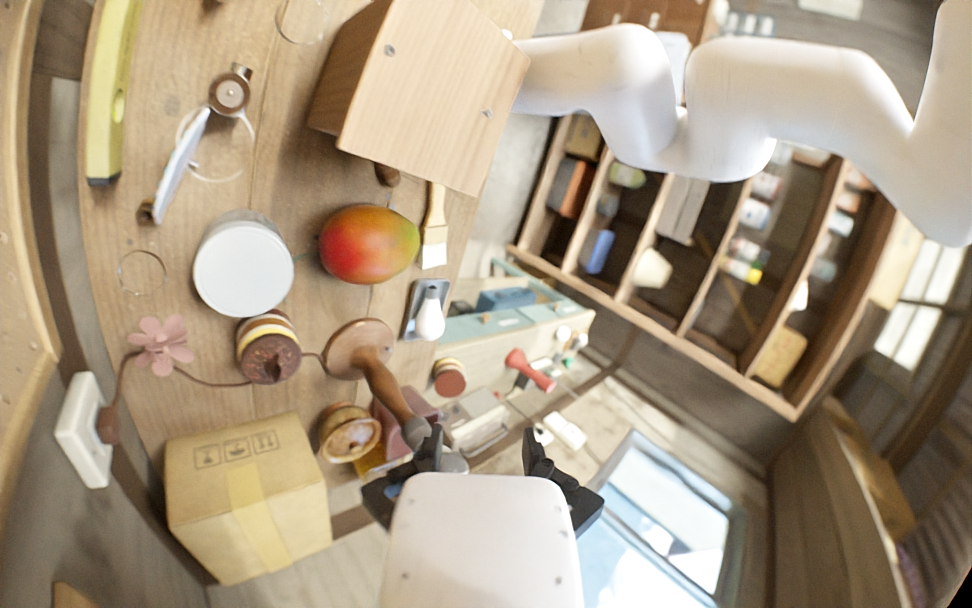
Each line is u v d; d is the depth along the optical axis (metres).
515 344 1.077
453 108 0.253
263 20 0.235
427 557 0.109
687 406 1.553
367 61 0.191
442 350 0.813
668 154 0.299
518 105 0.351
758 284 1.280
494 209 1.815
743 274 1.138
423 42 0.206
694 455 1.193
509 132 1.609
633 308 1.816
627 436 1.238
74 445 0.127
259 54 0.251
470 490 0.156
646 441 1.251
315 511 0.420
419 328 0.560
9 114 0.051
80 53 0.124
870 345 1.483
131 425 0.291
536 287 1.739
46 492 0.084
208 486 0.313
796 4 0.877
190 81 0.218
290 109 0.303
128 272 0.245
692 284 1.548
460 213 0.556
